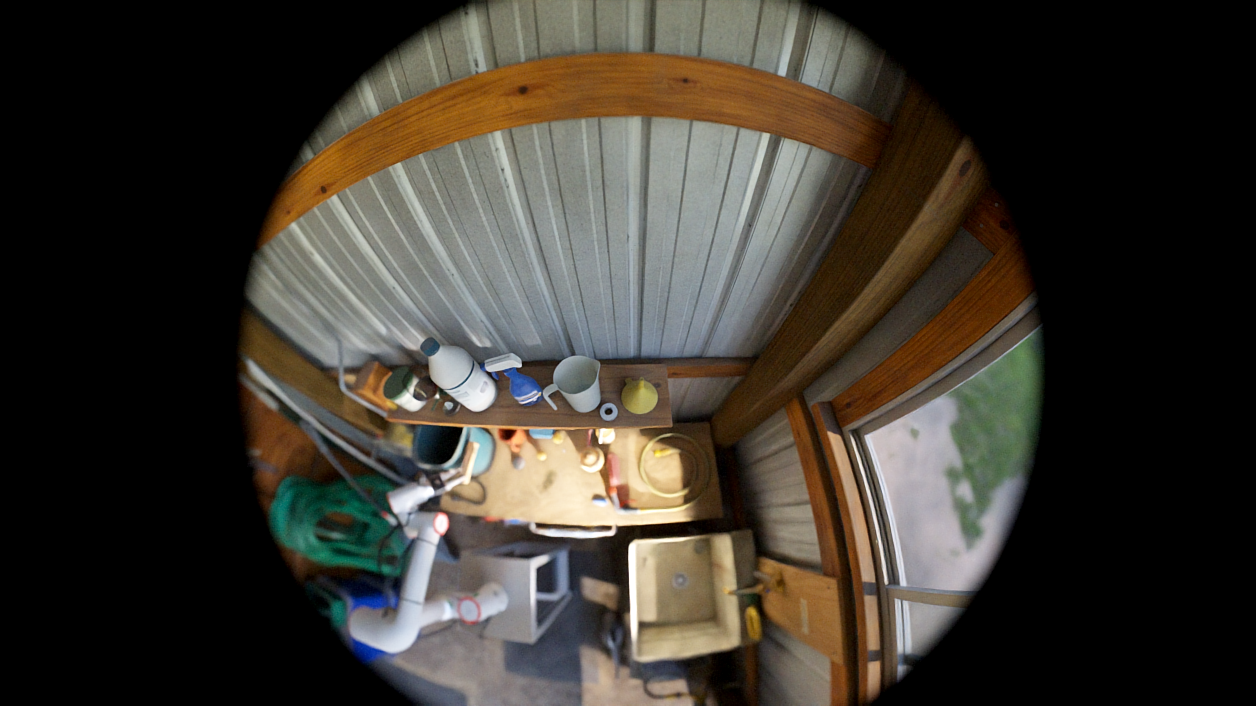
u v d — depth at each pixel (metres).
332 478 1.065
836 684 0.302
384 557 1.311
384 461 1.599
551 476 1.118
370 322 0.585
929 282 0.318
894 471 1.859
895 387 0.398
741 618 0.773
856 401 0.513
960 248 0.235
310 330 0.550
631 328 0.736
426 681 0.786
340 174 0.208
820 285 0.479
